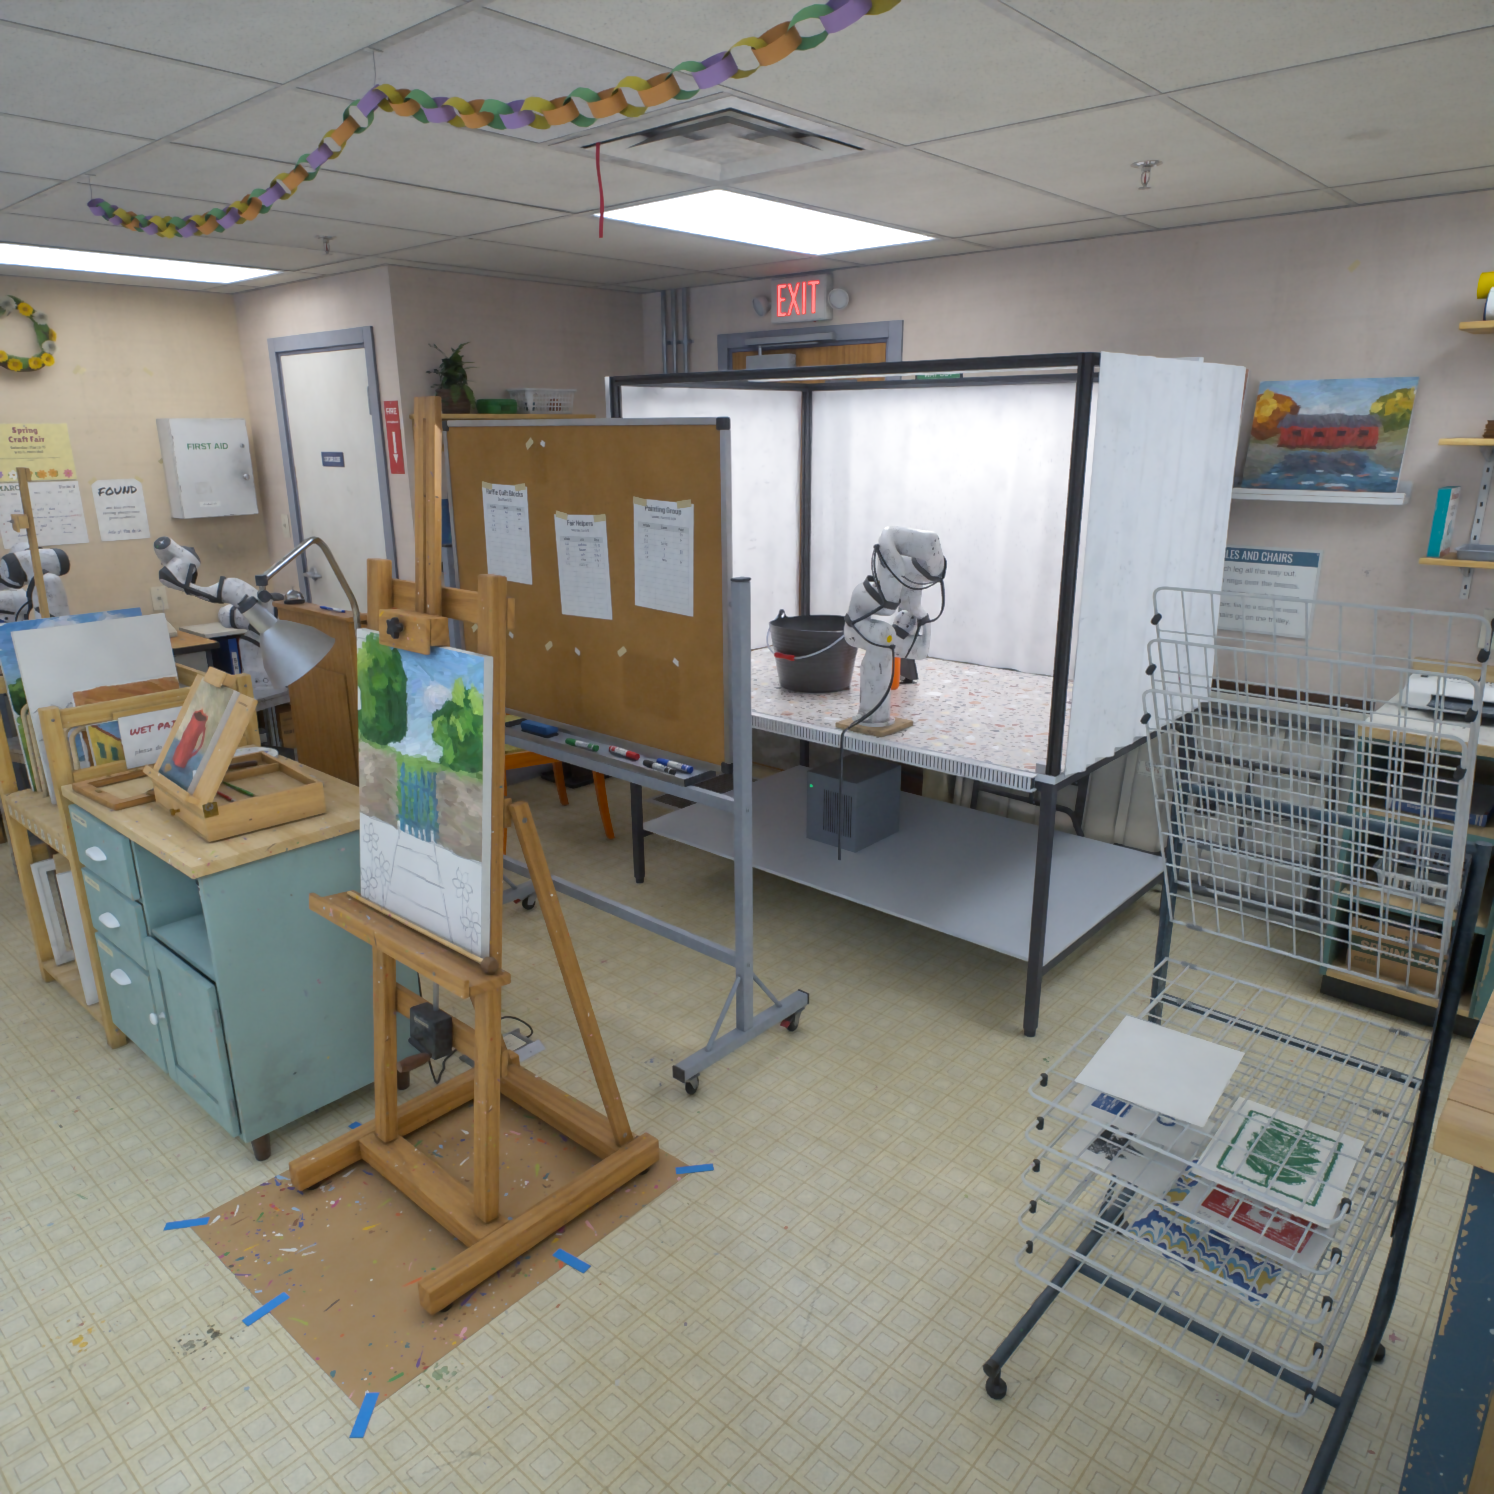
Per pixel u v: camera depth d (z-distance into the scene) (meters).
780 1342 2.048
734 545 4.242
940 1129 2.663
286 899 2.446
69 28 1.747
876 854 3.779
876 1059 2.958
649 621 2.808
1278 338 3.481
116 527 5.009
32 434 4.690
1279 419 3.498
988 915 3.304
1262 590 3.681
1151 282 3.702
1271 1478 1.778
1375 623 1.536
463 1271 2.130
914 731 3.232
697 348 5.136
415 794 2.180
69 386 4.764
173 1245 2.302
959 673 3.979
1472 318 3.134
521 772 5.295
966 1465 1.804
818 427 4.375
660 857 4.354
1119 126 2.370
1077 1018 3.155
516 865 3.491
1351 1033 3.067
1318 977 3.378
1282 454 3.498
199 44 1.824
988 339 4.145
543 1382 1.966
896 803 3.940
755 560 4.344
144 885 2.582
